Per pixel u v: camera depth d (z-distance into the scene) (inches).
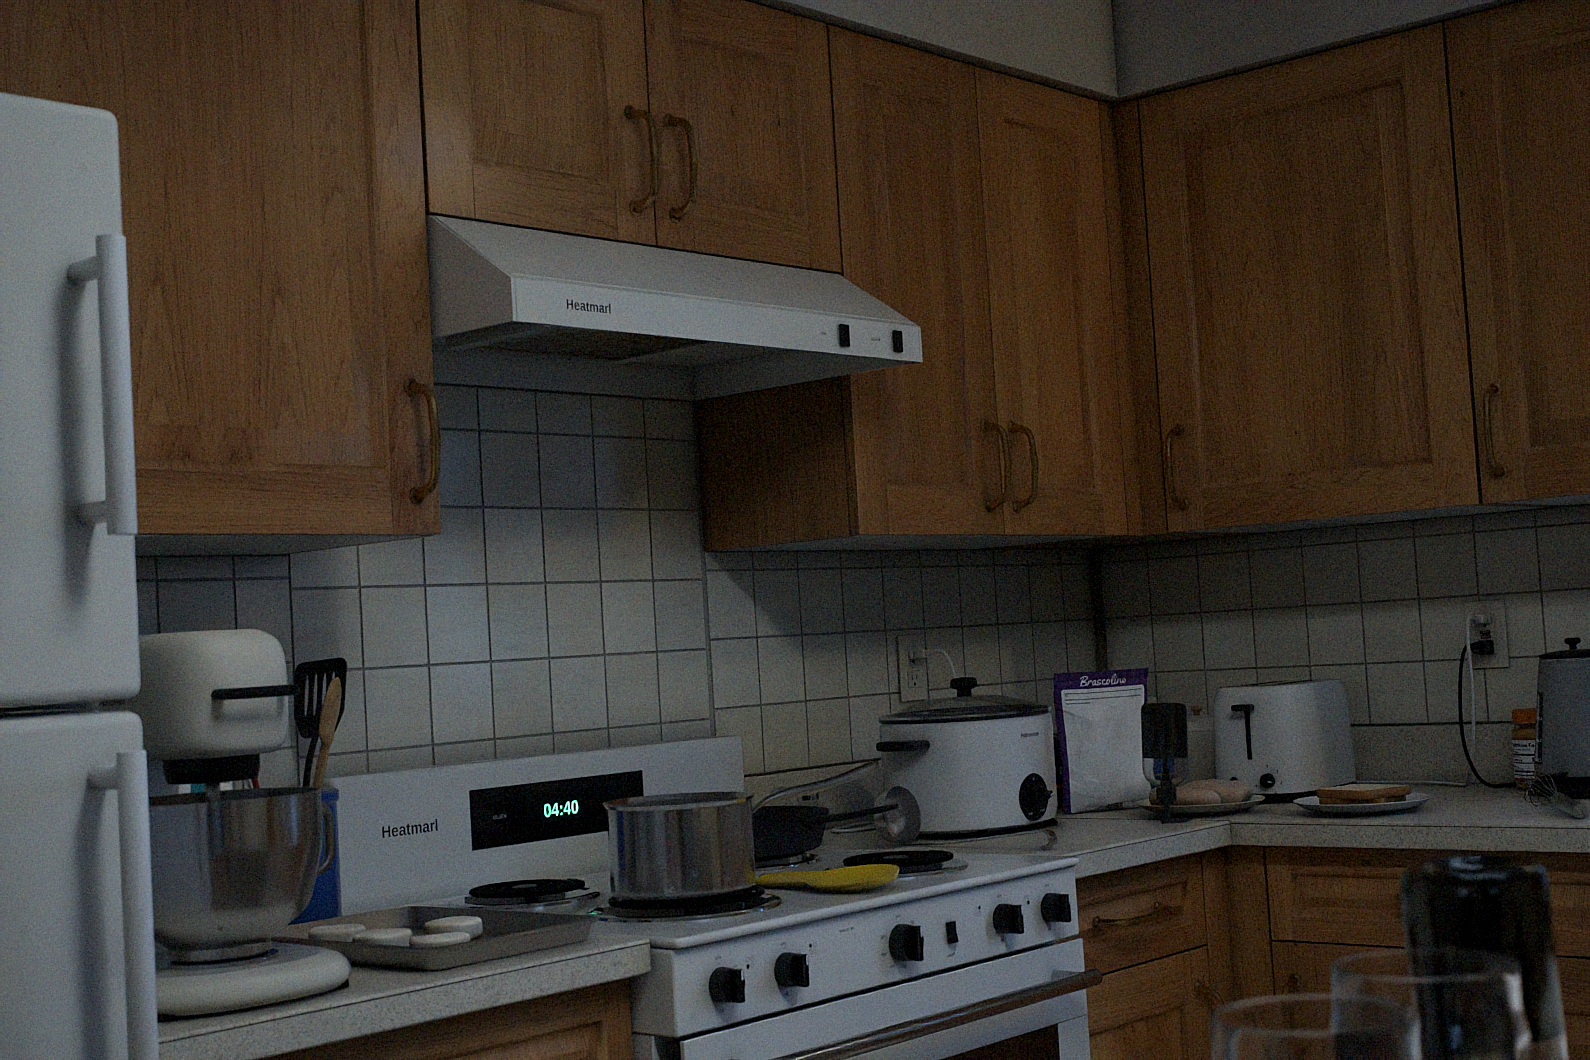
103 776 61.90
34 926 60.87
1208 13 137.13
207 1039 70.97
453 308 96.02
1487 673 138.14
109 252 61.95
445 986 78.71
